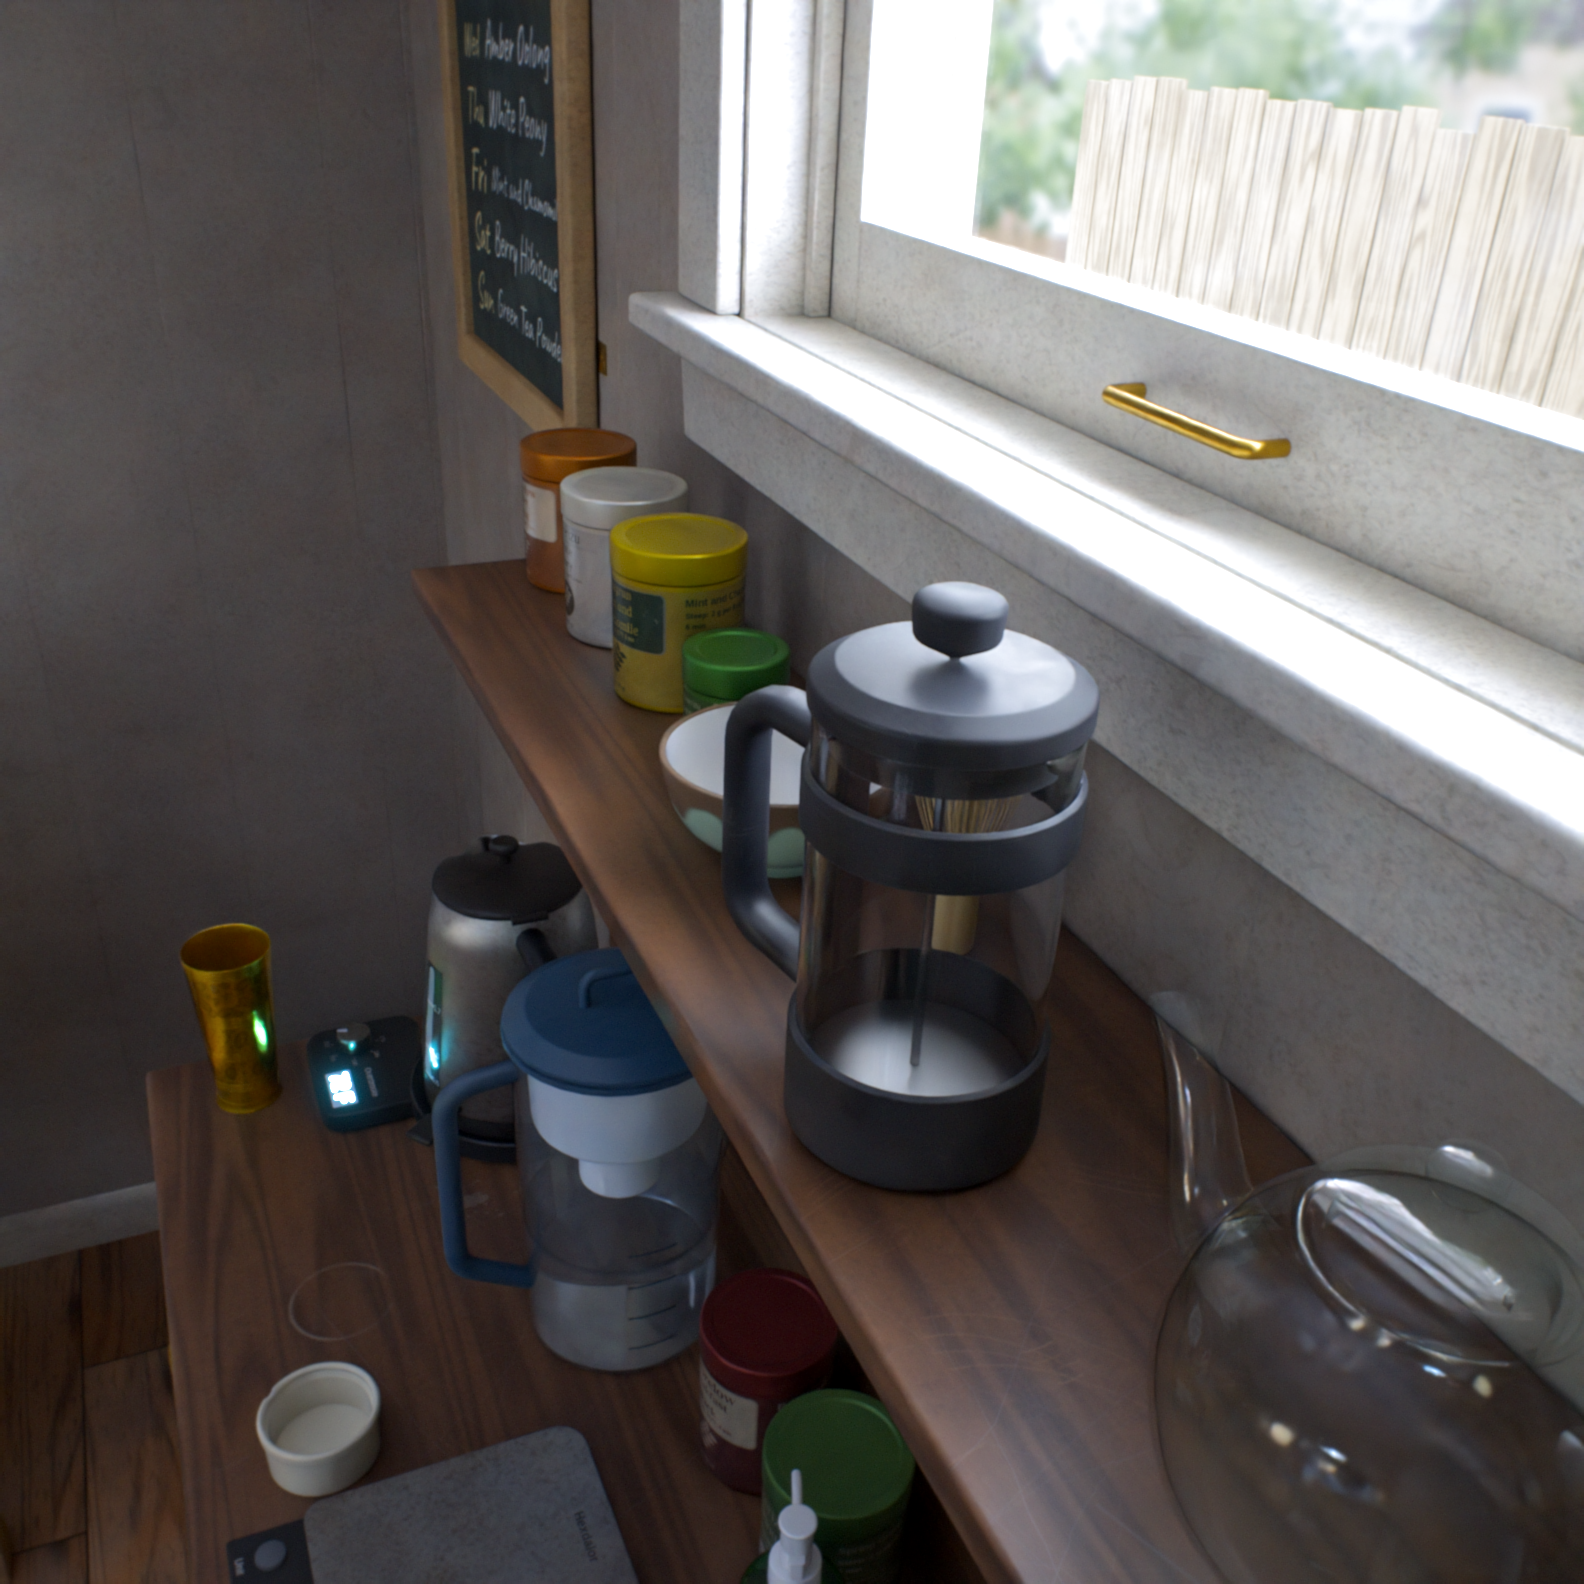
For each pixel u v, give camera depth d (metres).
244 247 1.778
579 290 1.233
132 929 2.109
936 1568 0.918
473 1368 1.049
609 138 1.154
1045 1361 0.484
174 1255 1.129
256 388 1.853
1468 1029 0.497
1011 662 0.501
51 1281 2.237
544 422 1.373
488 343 1.576
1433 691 0.472
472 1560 0.890
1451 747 0.436
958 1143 0.536
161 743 2.006
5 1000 2.081
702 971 0.668
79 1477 1.950
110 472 1.830
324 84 1.735
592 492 0.958
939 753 0.463
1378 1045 0.537
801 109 0.920
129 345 1.776
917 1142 0.534
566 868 1.207
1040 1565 0.421
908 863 0.482
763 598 1.011
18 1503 1.914
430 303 1.884
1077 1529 0.431
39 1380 2.080
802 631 0.958
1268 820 0.548
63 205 1.686
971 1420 0.463
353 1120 1.249
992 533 0.637
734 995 0.653
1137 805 0.650
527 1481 0.938
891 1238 0.529
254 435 1.877
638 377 1.180
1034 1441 0.457
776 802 0.787
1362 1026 0.543
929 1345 0.488
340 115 1.755
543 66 1.241
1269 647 0.499
